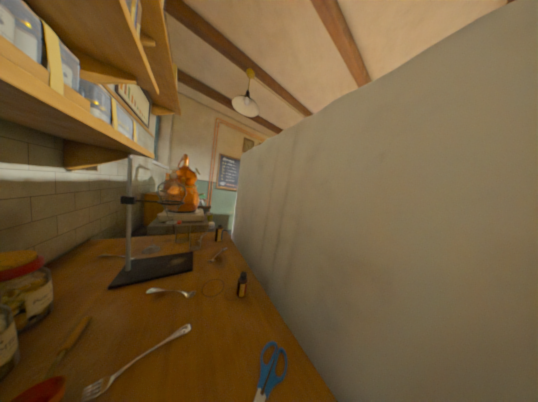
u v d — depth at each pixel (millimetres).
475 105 149
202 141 2196
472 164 150
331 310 286
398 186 204
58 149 353
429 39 901
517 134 128
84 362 184
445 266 162
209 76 1532
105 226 589
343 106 297
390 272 203
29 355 176
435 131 174
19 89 116
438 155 170
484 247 140
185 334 247
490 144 141
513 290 122
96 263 387
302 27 954
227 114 2319
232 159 2561
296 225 414
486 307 134
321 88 1476
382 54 1046
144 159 985
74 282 311
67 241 402
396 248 200
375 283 219
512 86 131
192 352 222
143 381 178
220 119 2285
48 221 341
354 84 1360
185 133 2032
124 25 275
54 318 229
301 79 1399
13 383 149
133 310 274
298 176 421
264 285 559
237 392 184
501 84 136
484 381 127
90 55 363
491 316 130
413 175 190
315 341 313
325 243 315
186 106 1979
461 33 159
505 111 134
